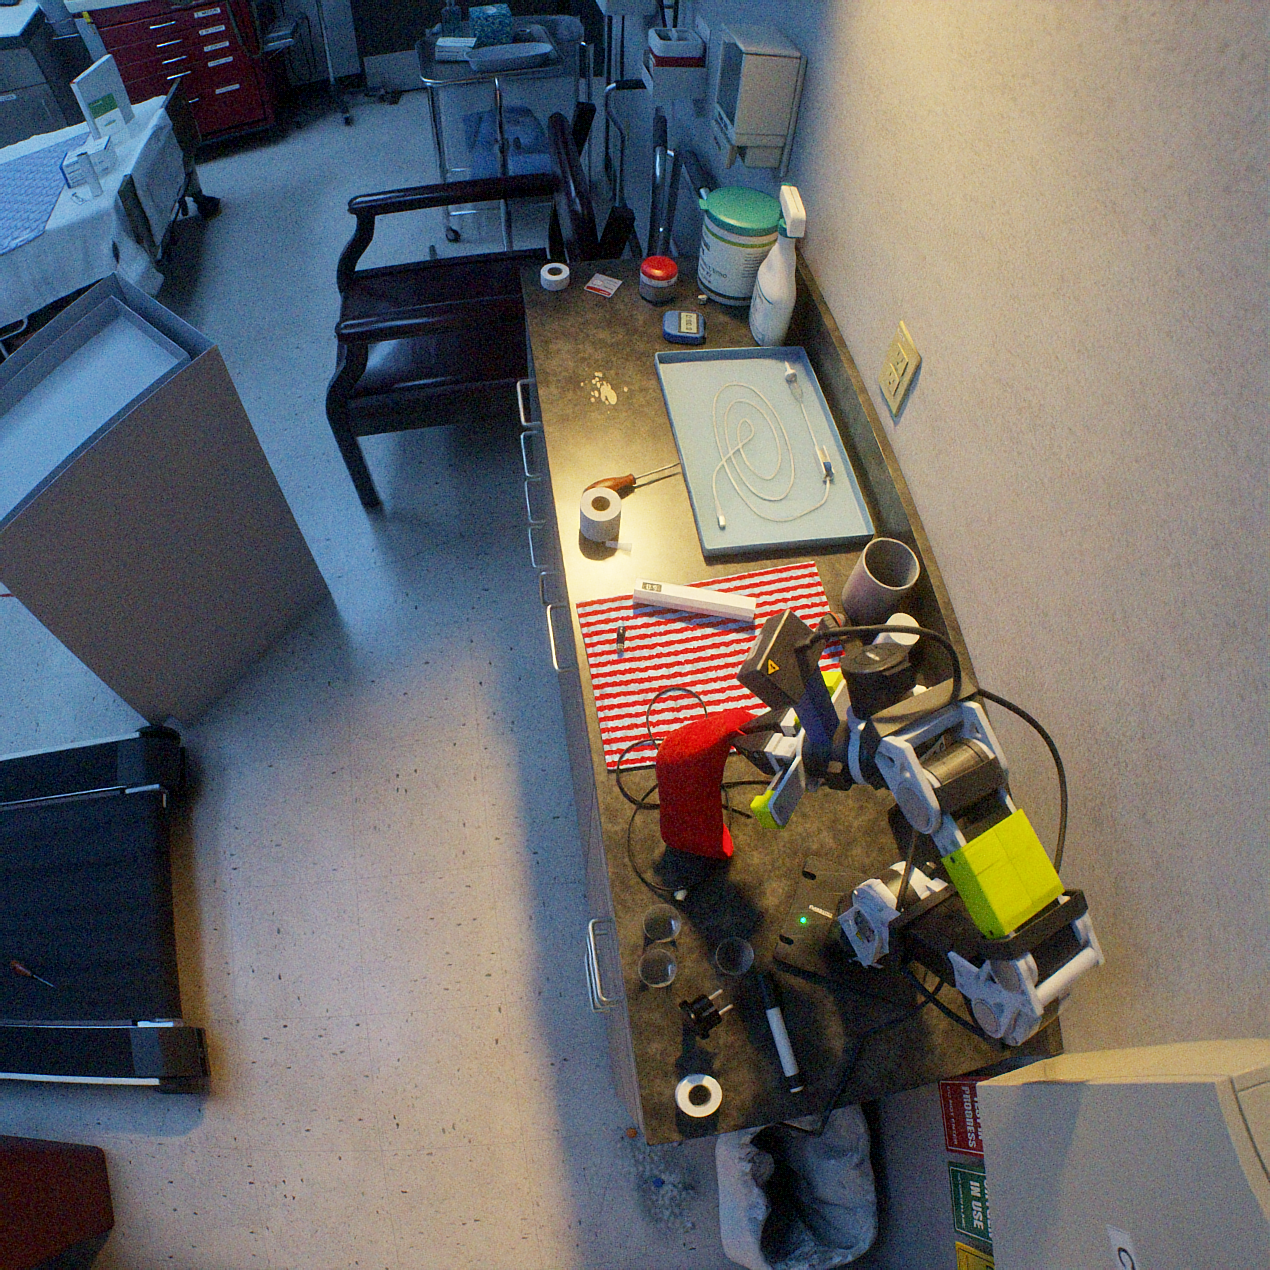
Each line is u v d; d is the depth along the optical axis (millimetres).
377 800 1904
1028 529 784
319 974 1733
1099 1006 685
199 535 1604
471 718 1989
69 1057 1459
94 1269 1386
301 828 1874
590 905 1633
